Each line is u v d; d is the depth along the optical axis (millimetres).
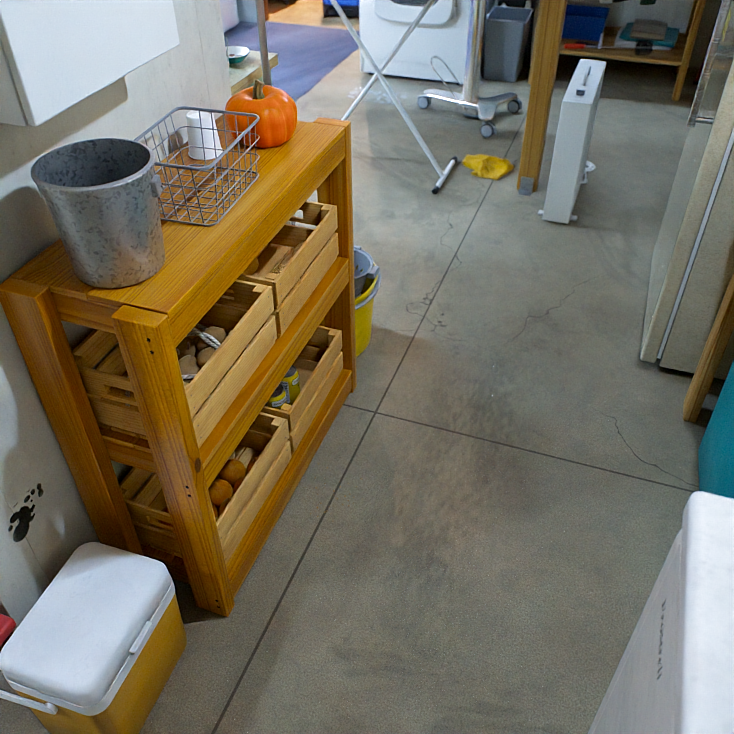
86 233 1184
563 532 1957
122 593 1490
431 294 2805
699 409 2229
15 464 1439
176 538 1730
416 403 2343
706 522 928
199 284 1292
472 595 1815
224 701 1620
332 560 1896
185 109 1561
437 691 1633
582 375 2440
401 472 2123
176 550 1767
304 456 2062
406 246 3073
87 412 1460
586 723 1577
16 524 1481
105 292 1259
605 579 1847
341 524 1983
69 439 1507
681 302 2244
